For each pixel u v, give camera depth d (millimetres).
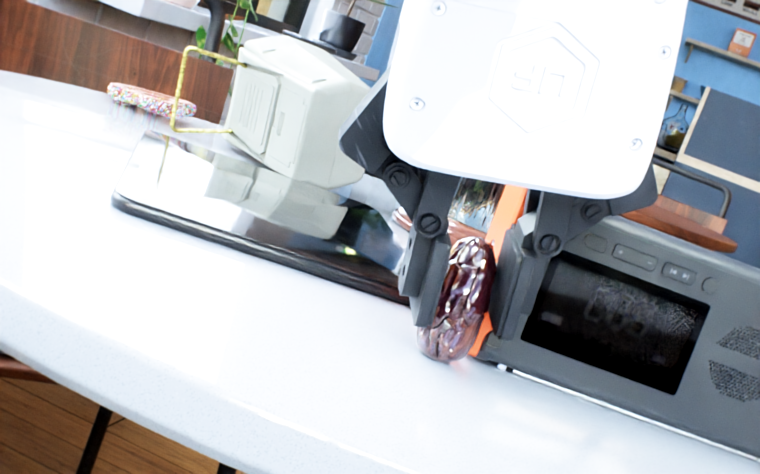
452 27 366
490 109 377
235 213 557
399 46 380
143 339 343
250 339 385
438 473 325
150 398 330
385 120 388
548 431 412
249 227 536
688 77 6982
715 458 467
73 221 453
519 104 378
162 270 430
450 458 342
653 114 384
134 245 452
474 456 352
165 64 1408
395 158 409
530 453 377
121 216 493
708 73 6949
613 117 382
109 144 664
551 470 367
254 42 827
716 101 4926
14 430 1896
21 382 2103
